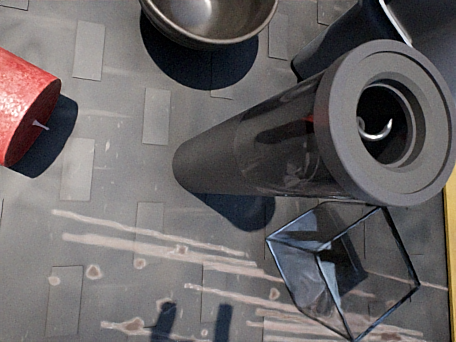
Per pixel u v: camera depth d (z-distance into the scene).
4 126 0.200
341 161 0.096
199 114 0.314
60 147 0.271
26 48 0.271
